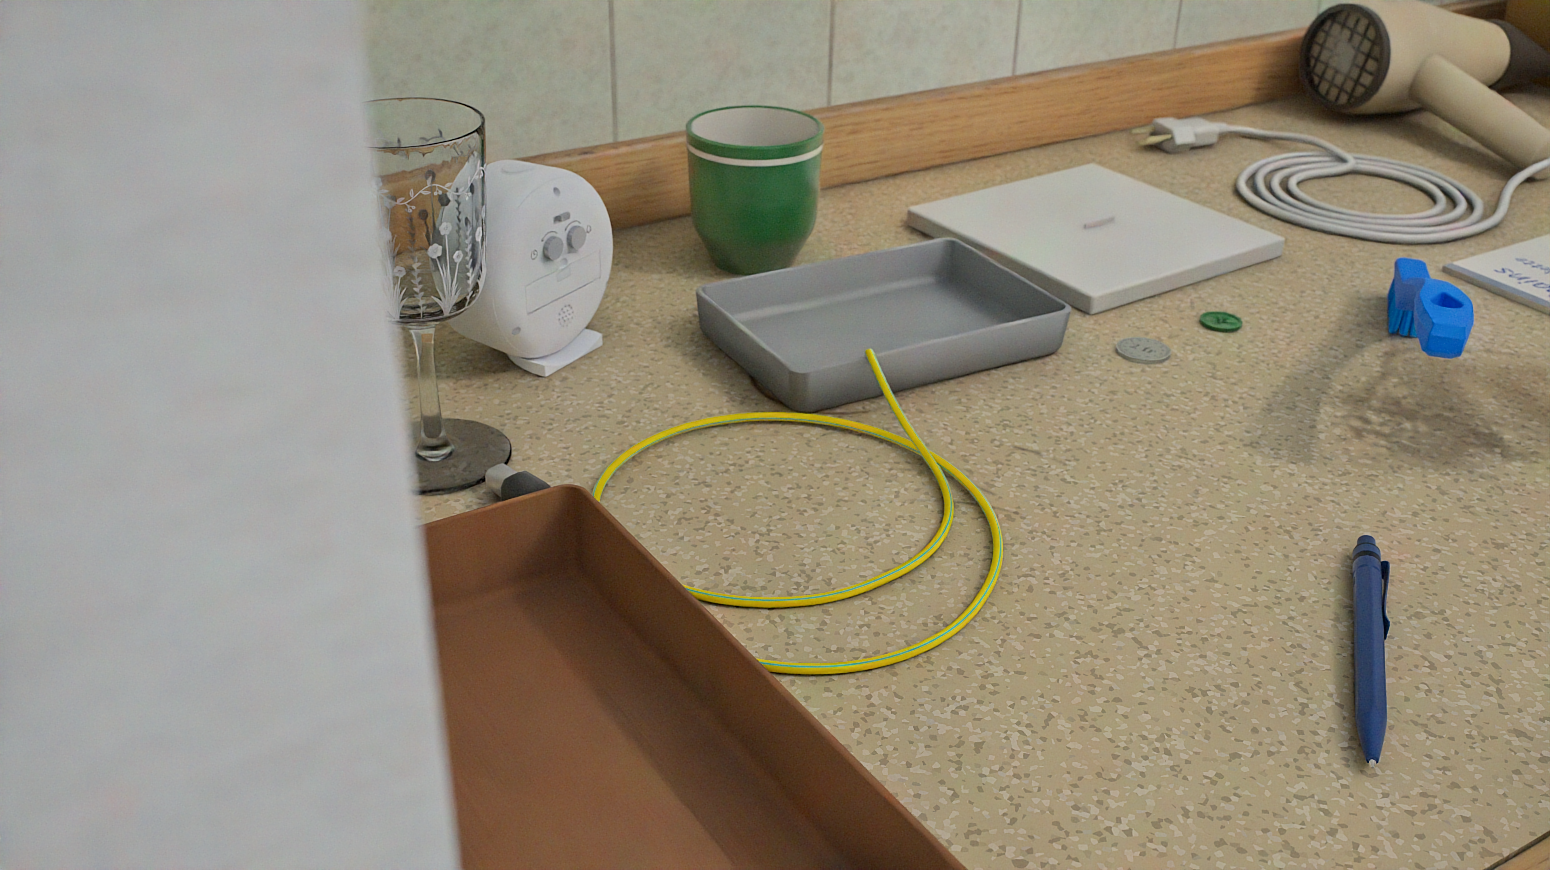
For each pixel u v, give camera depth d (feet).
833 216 3.018
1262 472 2.153
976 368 2.398
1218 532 2.011
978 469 2.146
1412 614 1.854
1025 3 3.284
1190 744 1.635
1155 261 2.737
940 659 1.759
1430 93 3.477
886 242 2.900
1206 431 2.257
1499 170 3.339
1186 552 1.967
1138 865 1.476
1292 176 3.227
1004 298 2.593
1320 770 1.602
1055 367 2.438
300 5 0.371
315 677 0.457
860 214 3.030
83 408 0.385
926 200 3.108
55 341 0.374
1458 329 2.036
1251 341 2.537
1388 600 1.879
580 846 1.472
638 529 1.992
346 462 0.432
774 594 1.868
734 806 1.525
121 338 0.383
